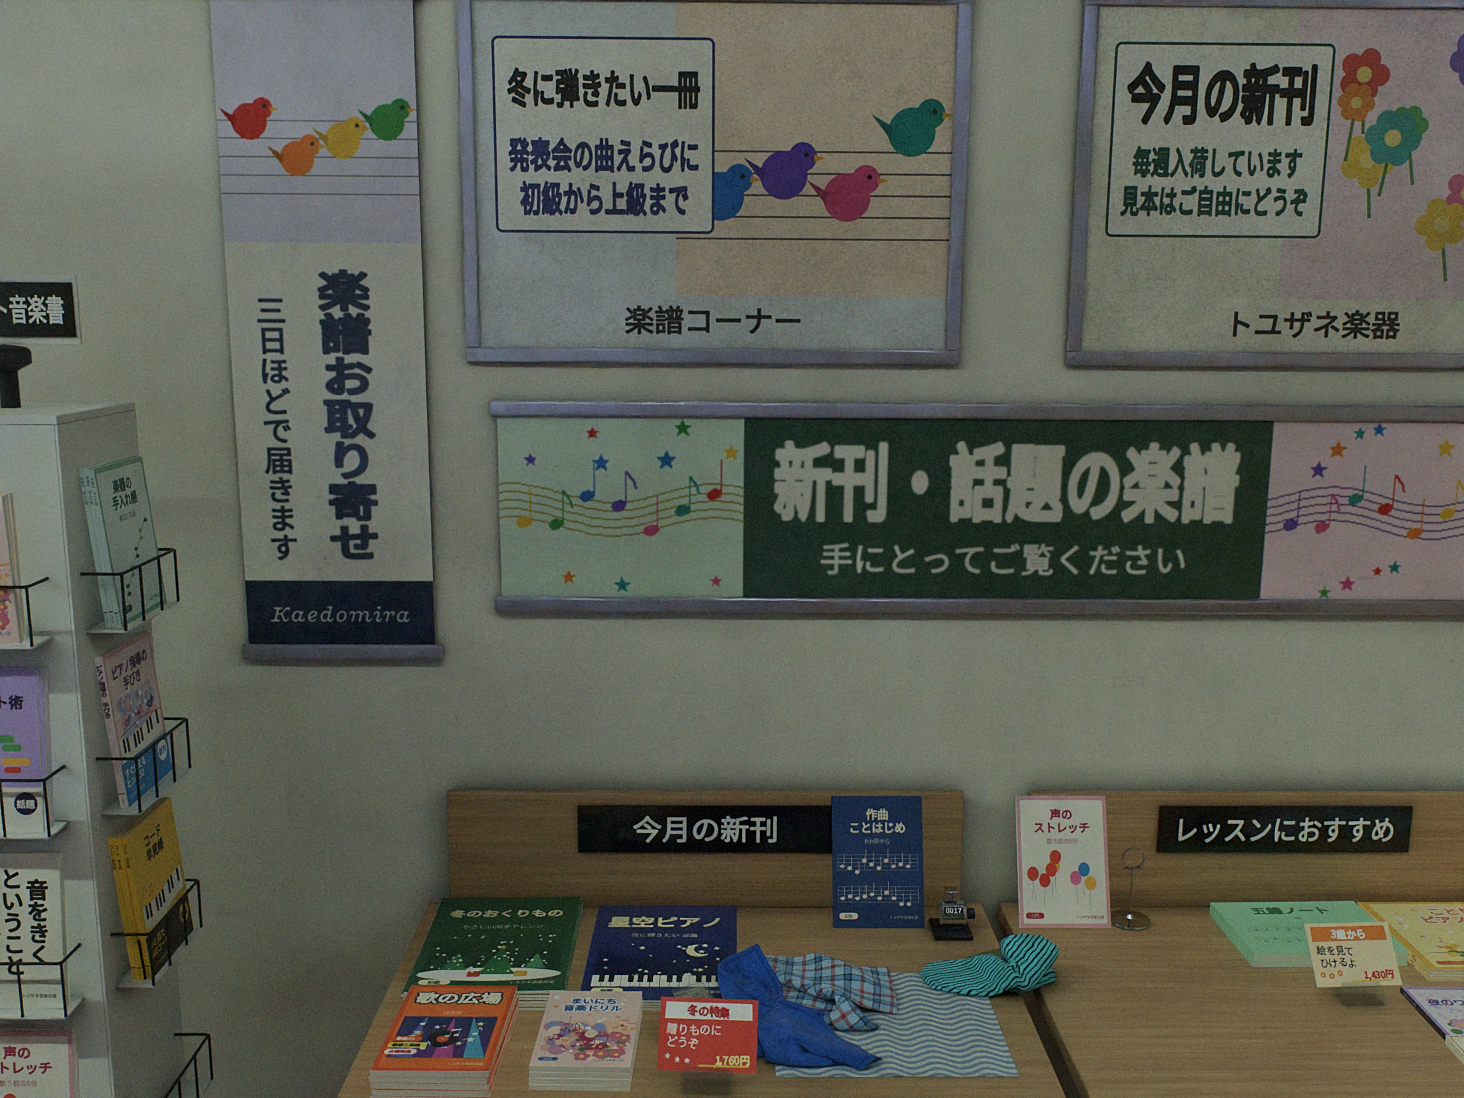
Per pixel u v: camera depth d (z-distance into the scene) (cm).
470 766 221.2
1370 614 217.3
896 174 204.4
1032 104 203.3
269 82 200.2
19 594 167.1
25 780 168.5
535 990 189.8
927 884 222.5
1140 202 205.7
